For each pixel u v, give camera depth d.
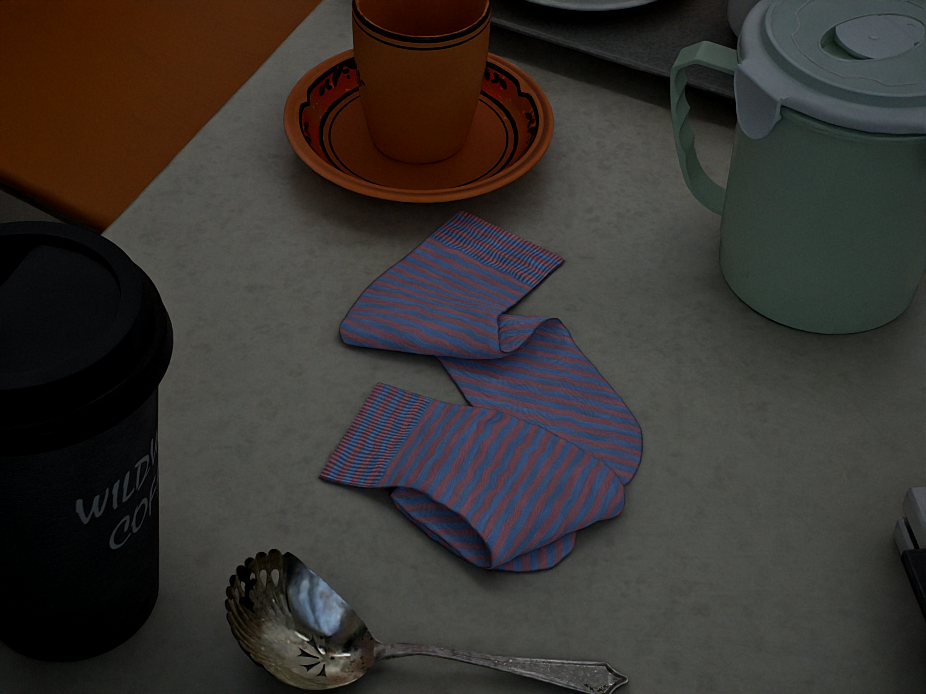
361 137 0.867
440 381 0.753
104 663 0.639
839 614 0.668
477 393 0.746
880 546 0.694
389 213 0.836
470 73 0.816
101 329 0.550
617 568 0.681
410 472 0.698
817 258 0.751
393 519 0.695
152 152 1.314
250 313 0.781
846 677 0.647
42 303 0.558
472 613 0.662
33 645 0.630
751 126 0.722
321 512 0.696
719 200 0.811
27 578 0.595
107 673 0.636
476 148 0.864
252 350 0.763
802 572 0.683
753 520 0.702
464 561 0.680
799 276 0.762
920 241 0.755
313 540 0.685
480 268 0.806
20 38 1.418
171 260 0.805
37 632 0.622
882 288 0.765
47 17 1.442
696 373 0.763
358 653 0.642
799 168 0.724
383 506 0.700
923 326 0.791
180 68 1.396
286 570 0.644
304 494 0.703
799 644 0.657
